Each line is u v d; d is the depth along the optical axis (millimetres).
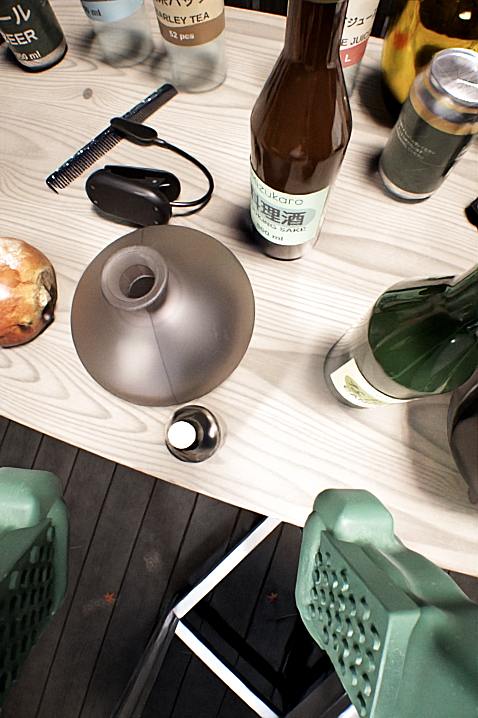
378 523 73
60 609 1105
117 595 1112
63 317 330
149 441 308
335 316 323
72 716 1037
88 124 370
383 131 357
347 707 238
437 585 59
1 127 375
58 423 313
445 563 283
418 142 268
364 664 51
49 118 374
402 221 338
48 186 355
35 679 1062
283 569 1113
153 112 367
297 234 285
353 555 66
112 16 320
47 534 65
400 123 276
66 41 397
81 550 1139
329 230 338
